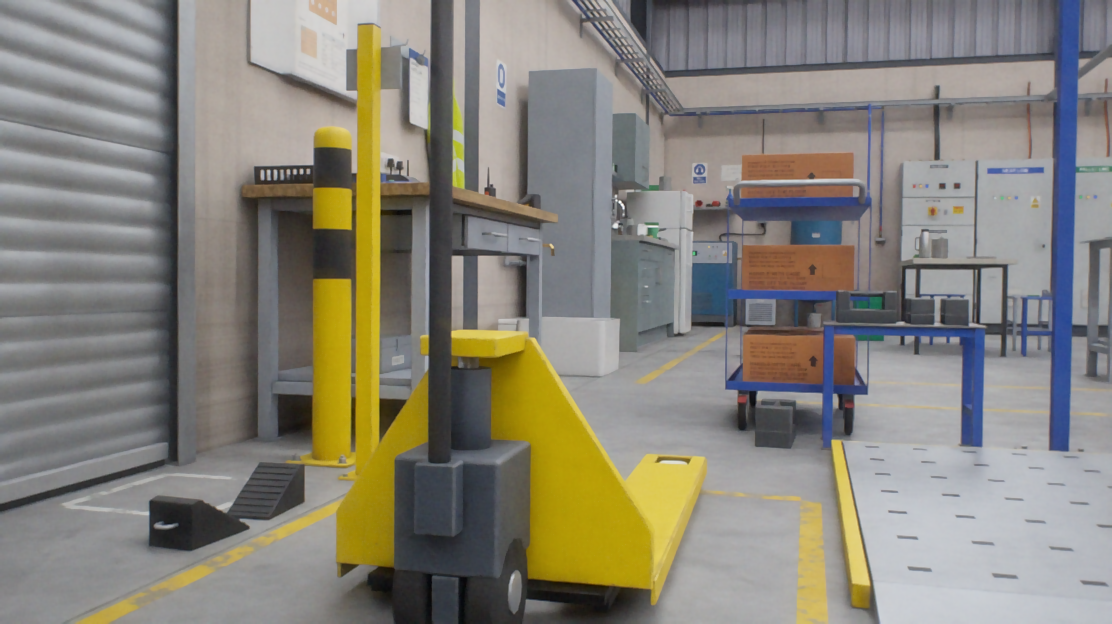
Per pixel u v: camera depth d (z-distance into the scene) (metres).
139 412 2.708
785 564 1.885
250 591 1.692
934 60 11.647
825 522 2.219
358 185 2.634
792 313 12.146
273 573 1.796
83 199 2.475
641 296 7.620
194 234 2.852
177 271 2.869
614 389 4.891
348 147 2.867
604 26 8.211
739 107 11.999
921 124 11.702
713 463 2.926
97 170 2.522
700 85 12.375
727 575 1.811
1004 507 2.192
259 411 3.255
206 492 2.465
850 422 3.443
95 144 2.514
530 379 1.542
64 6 2.398
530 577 1.550
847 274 3.518
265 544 1.989
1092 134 11.224
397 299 4.451
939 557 1.786
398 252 4.048
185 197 2.807
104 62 2.531
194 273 2.855
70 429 2.454
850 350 3.525
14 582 1.729
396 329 4.445
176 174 2.862
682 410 4.120
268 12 3.336
